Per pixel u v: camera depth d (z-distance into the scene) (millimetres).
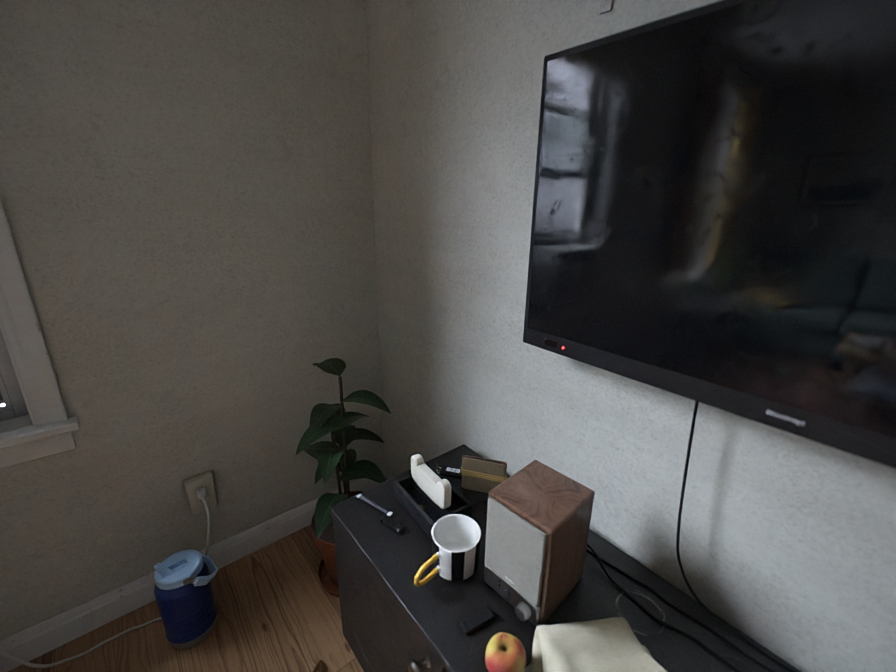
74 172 923
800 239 487
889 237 431
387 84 1232
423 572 781
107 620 1179
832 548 597
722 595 733
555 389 944
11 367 986
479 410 1175
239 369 1262
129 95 951
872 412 466
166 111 1001
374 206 1419
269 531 1450
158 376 1126
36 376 955
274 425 1380
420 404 1423
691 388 616
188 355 1161
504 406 1090
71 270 959
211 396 1228
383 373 1596
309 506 1539
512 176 928
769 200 503
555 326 790
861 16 419
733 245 541
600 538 870
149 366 1106
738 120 512
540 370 969
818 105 455
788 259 499
